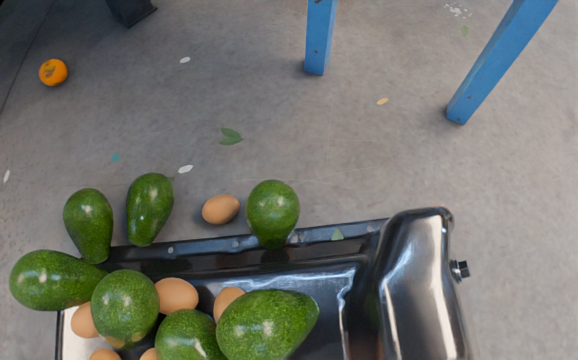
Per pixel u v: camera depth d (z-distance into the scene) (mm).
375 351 259
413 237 276
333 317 316
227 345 234
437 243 274
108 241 409
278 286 338
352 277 329
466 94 478
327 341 308
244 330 231
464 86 479
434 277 261
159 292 312
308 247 427
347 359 301
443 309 250
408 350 237
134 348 322
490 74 424
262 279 345
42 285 267
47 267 276
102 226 391
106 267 409
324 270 337
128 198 409
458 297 260
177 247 444
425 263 266
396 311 250
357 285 310
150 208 406
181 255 438
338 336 309
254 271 351
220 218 430
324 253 411
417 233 278
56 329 382
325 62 557
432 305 252
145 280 285
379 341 255
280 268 348
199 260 415
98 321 253
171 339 264
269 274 346
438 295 255
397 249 273
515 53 375
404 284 259
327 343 307
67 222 370
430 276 261
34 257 276
